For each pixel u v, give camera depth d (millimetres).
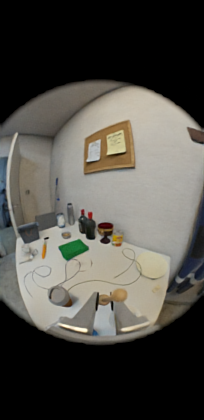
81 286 266
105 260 436
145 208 461
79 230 742
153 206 425
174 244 353
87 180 744
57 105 342
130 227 557
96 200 721
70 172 913
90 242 613
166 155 289
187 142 154
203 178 162
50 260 391
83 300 197
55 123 755
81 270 359
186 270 208
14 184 701
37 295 157
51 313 101
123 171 501
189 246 274
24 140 725
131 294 215
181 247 316
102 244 590
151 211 439
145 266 351
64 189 1090
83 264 401
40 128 728
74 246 520
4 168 1641
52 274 300
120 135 411
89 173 708
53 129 913
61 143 980
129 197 519
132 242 566
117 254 482
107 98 283
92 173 684
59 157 1072
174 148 237
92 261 427
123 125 364
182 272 231
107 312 146
